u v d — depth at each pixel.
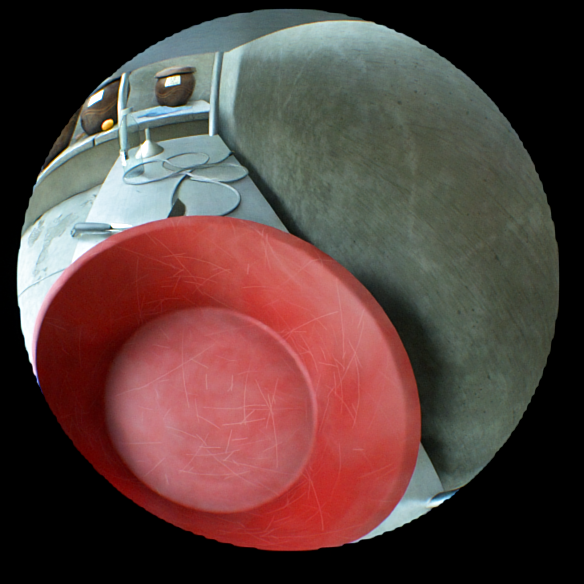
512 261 0.130
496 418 0.136
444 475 0.196
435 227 0.208
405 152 0.210
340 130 0.292
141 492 0.091
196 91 1.044
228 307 0.263
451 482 0.170
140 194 0.417
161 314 0.241
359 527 0.061
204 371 0.214
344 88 0.246
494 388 0.151
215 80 0.566
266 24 0.177
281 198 0.547
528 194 0.091
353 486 0.105
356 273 0.359
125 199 0.399
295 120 0.389
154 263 0.209
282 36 0.294
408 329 0.278
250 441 0.175
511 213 0.119
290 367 0.234
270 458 0.167
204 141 0.693
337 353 0.194
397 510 0.121
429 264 0.228
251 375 0.221
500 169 0.114
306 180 0.421
